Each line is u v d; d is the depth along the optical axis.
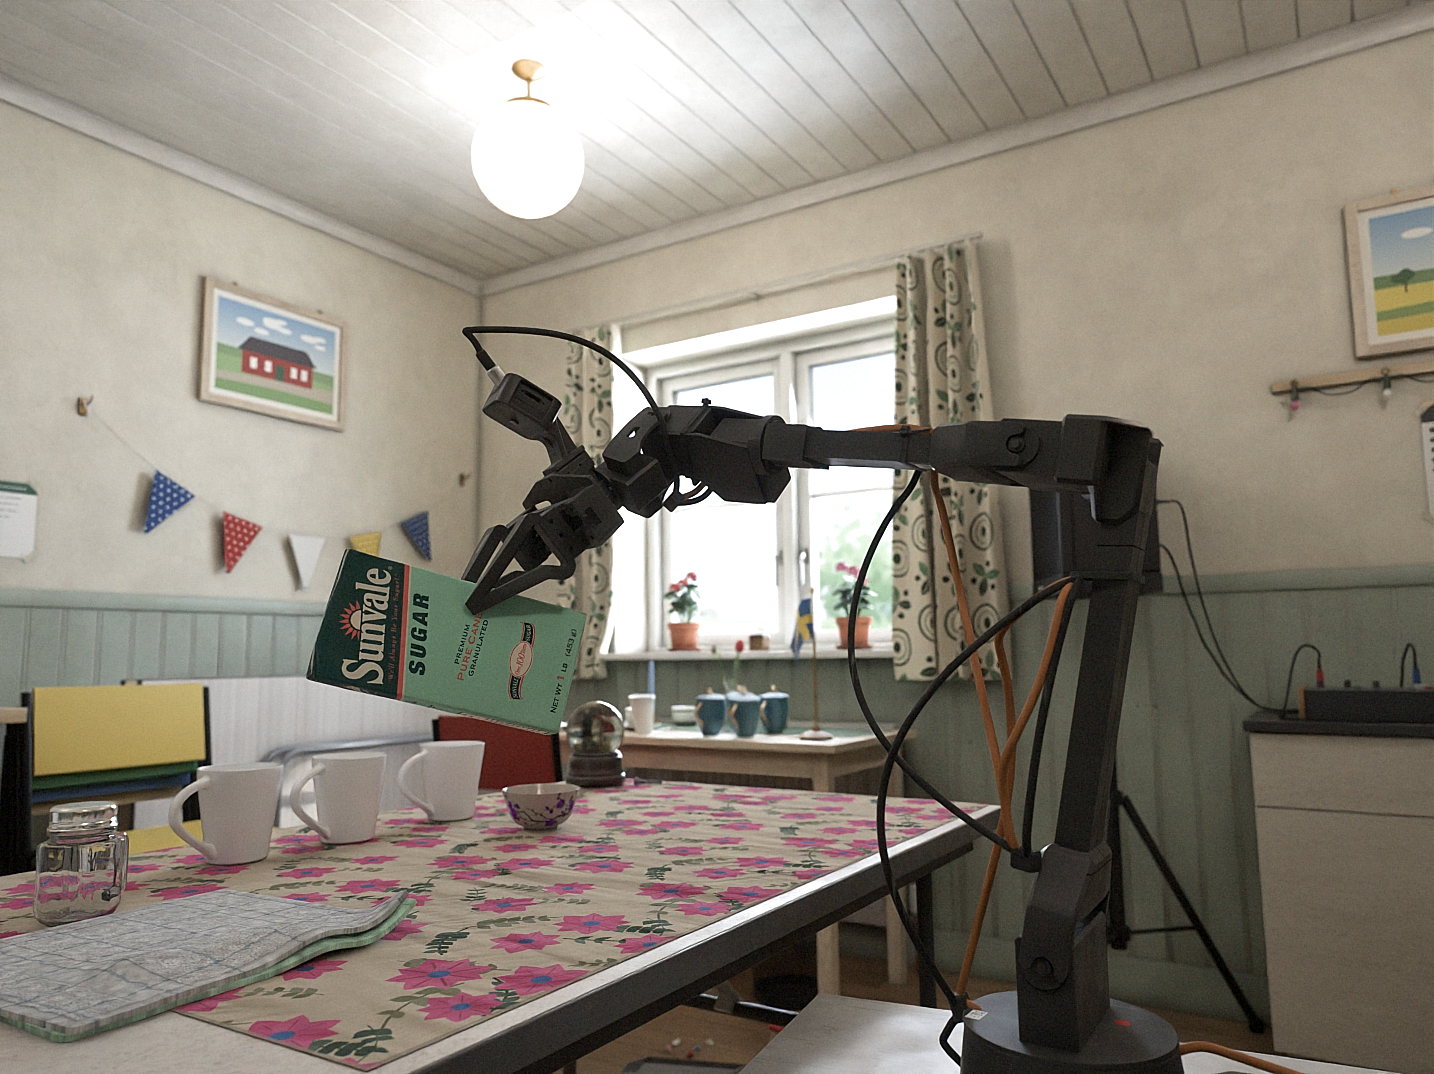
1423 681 2.485
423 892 0.929
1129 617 0.613
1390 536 2.550
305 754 3.230
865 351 3.654
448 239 3.932
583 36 2.663
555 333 0.754
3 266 2.830
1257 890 2.632
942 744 3.117
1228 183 2.828
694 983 0.798
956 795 3.079
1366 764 2.166
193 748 2.634
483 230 3.853
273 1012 0.617
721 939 0.781
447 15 2.573
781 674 3.442
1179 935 2.720
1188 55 2.783
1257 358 2.748
